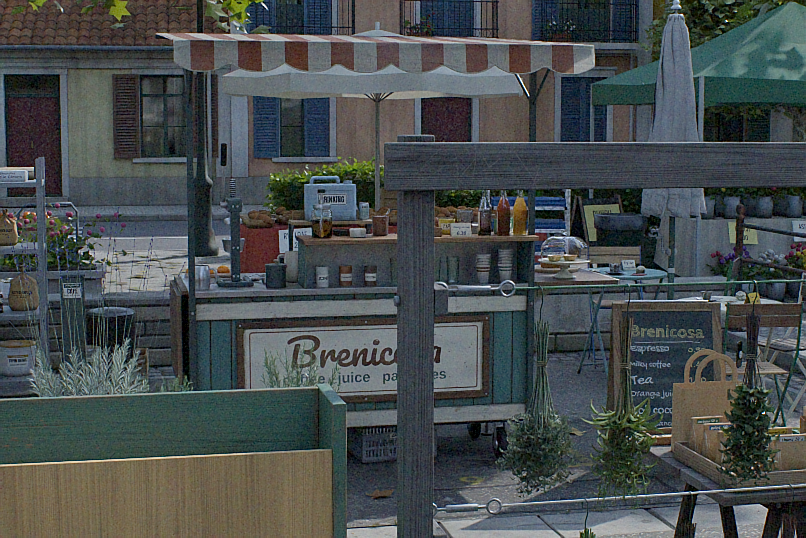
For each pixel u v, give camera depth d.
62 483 1.670
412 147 1.829
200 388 6.483
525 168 1.866
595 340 10.269
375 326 6.624
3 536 1.661
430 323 1.881
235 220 6.572
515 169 1.863
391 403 6.698
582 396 8.548
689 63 8.092
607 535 5.666
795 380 9.067
